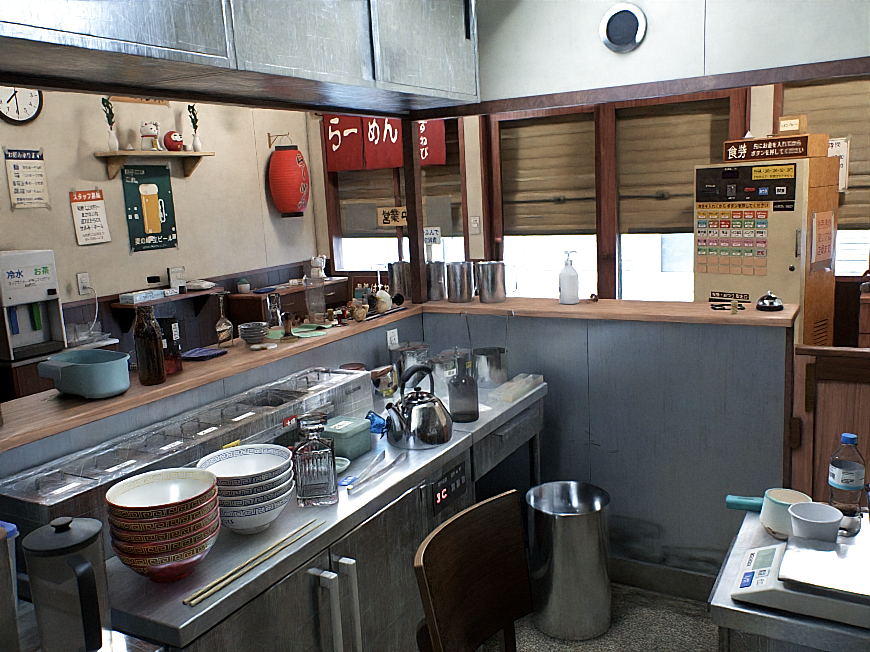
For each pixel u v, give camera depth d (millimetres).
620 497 2914
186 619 1392
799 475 2595
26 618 1431
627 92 2631
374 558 1897
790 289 4051
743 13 2426
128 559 1465
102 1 1429
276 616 1592
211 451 1874
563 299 2997
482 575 1637
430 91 2439
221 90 2049
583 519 2555
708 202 4320
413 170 3090
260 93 2151
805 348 2516
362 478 1995
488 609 1639
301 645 1667
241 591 1496
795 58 2379
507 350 2845
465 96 2641
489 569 1651
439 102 2647
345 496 1896
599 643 2612
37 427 1740
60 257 4355
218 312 5395
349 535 1801
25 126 4156
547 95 2767
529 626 2730
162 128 4922
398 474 2019
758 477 2655
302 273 6156
